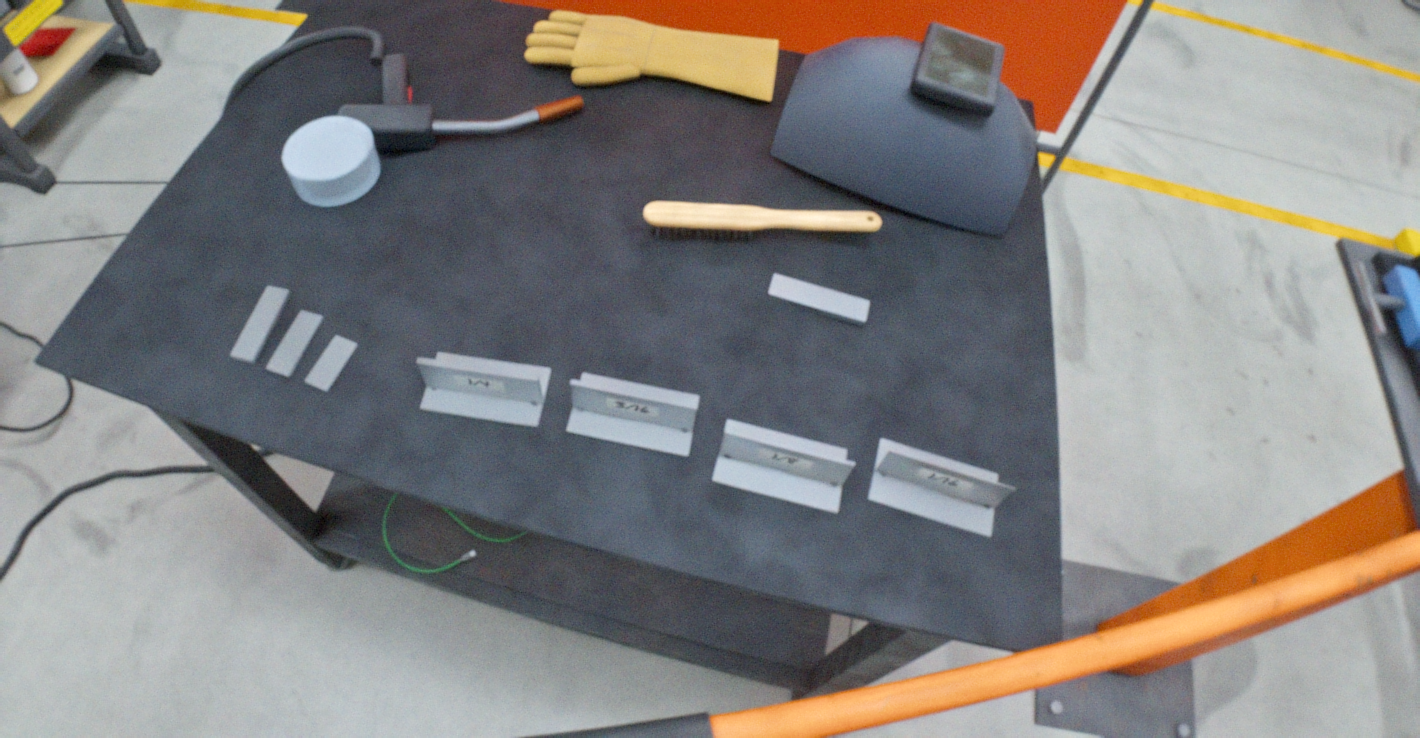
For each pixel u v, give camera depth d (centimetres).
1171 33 262.5
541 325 82.8
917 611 64.7
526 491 71.7
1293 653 135.7
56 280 193.2
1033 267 87.5
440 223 91.2
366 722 133.1
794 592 66.0
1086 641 51.9
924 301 84.7
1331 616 139.5
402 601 146.9
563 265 87.6
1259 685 132.6
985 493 68.4
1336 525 86.4
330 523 135.8
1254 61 254.6
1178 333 184.0
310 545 135.7
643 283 86.1
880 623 64.7
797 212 87.6
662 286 85.9
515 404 76.4
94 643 138.8
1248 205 211.0
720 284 86.0
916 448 74.1
